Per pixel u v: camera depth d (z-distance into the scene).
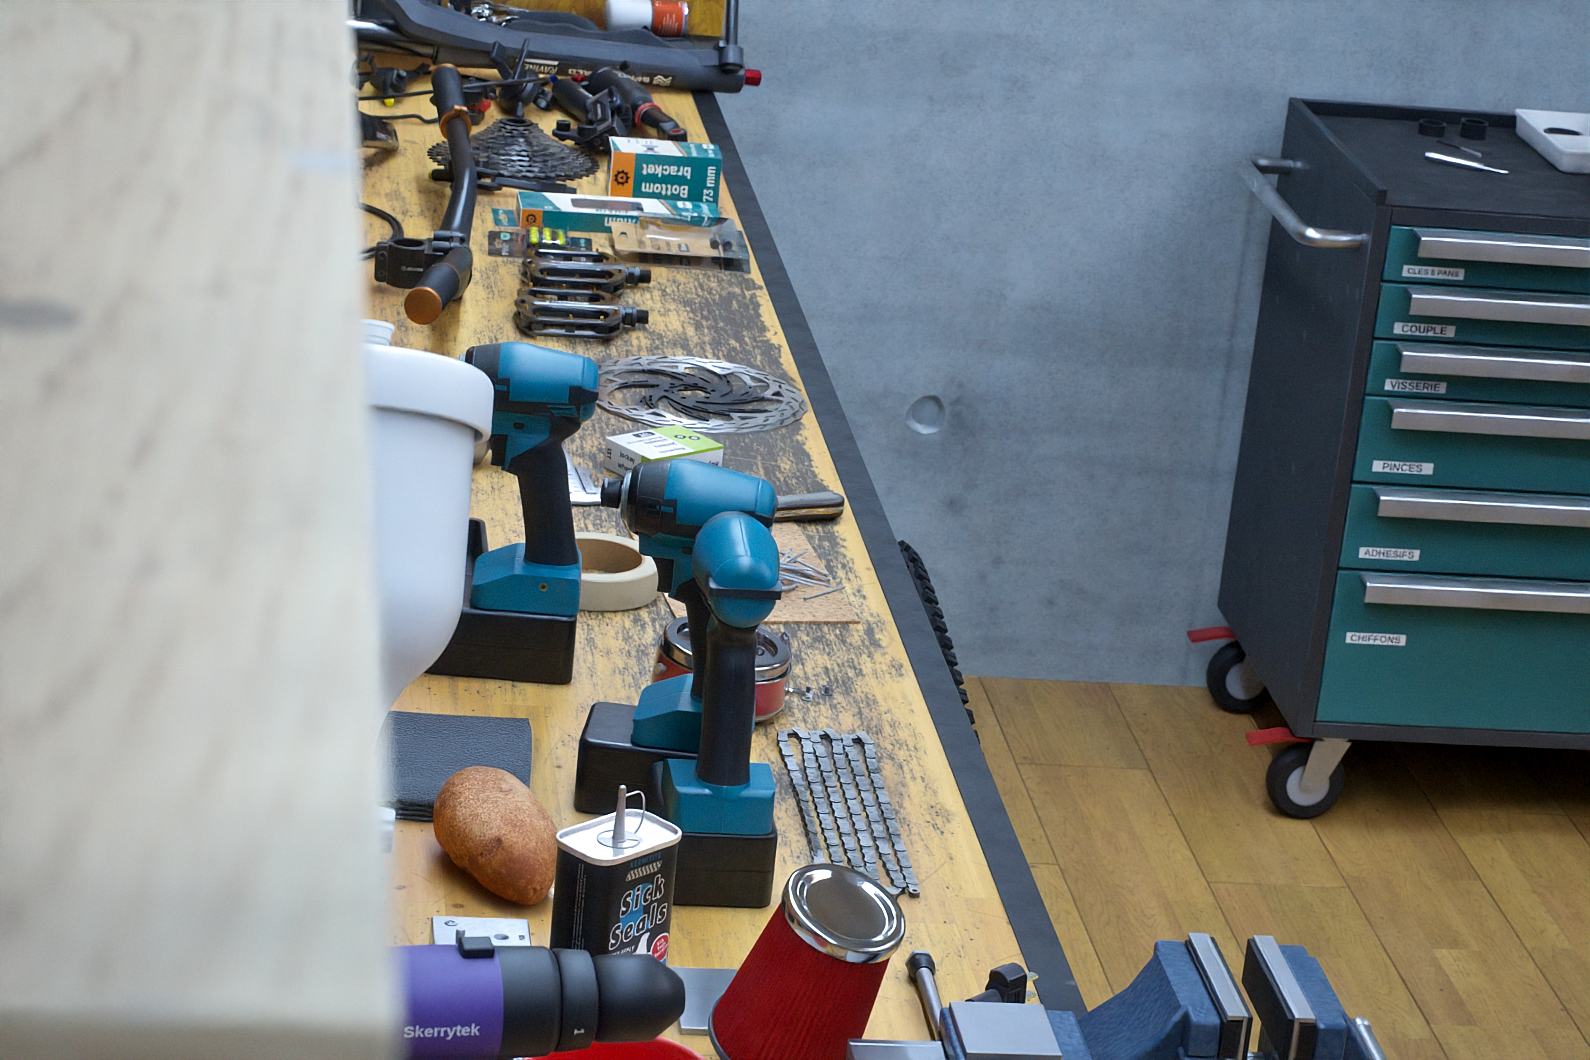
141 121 0.582
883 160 4.902
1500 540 4.670
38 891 0.333
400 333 3.522
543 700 2.739
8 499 0.424
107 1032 0.316
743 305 3.715
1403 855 4.742
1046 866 4.606
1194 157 4.950
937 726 2.762
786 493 3.210
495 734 2.637
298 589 0.407
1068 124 4.915
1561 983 4.441
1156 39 4.890
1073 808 4.778
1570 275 4.563
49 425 0.448
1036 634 5.153
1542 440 4.631
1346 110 4.909
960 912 2.475
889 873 2.515
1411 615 4.690
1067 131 4.918
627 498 2.509
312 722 0.374
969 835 2.591
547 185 4.000
